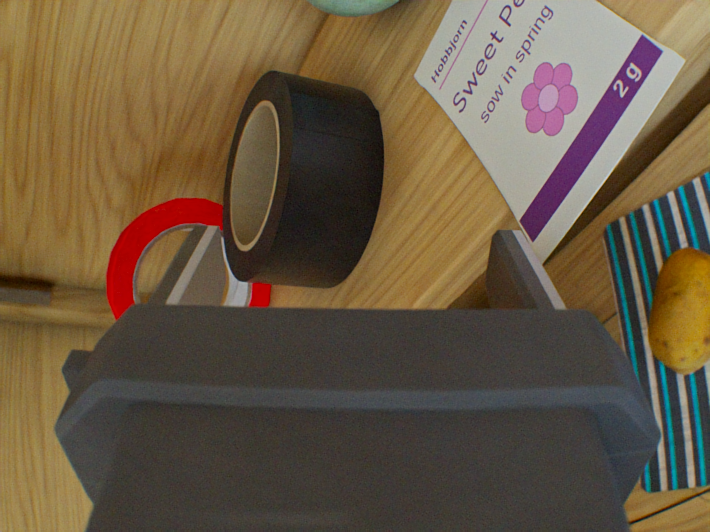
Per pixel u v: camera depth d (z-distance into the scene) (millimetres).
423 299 249
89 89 413
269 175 359
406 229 263
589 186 168
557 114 182
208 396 93
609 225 617
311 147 269
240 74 438
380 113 293
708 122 500
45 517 495
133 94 429
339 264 299
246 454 85
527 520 74
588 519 73
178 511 75
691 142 520
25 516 485
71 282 615
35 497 501
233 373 96
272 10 394
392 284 270
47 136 440
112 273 363
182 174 516
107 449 101
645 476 529
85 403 96
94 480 108
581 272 655
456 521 75
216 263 170
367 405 92
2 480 494
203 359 99
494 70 212
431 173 249
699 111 566
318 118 275
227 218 353
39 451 531
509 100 204
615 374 95
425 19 261
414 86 266
